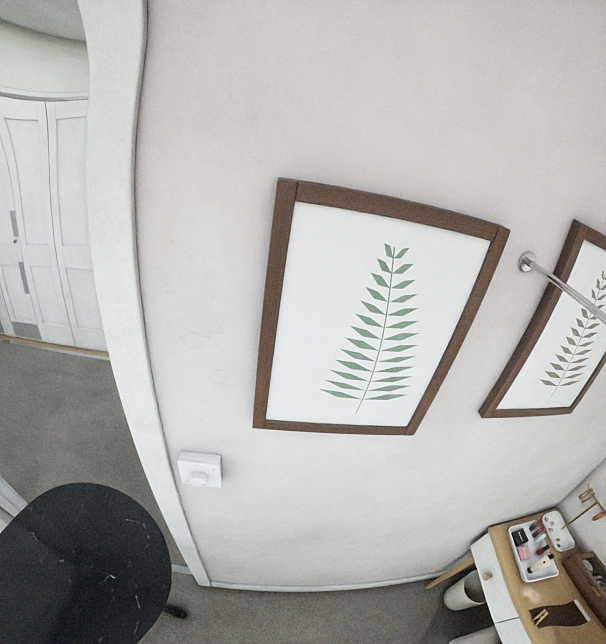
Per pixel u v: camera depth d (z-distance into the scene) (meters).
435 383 0.509
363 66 0.279
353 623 1.181
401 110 0.308
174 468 0.641
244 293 0.424
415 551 1.070
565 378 0.548
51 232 1.898
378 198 0.345
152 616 0.611
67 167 1.674
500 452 0.695
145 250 0.380
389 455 0.648
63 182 1.725
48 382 2.074
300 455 0.627
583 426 0.701
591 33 0.248
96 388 2.170
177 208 0.355
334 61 0.275
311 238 0.373
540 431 0.670
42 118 1.445
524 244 0.402
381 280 0.408
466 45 0.257
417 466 0.684
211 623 1.081
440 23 0.245
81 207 1.849
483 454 0.689
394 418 0.559
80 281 2.152
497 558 0.896
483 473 0.745
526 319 0.475
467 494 0.807
